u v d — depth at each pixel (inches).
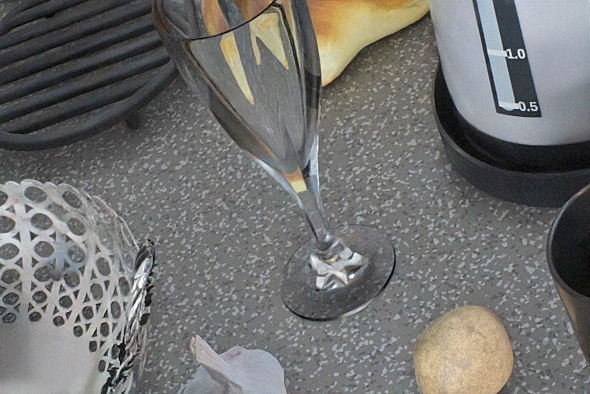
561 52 35.47
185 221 41.38
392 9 43.08
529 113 36.51
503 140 37.53
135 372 34.81
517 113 36.67
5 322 40.10
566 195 37.02
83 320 39.02
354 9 42.66
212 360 34.11
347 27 42.73
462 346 33.20
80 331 39.94
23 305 40.08
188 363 38.01
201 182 42.19
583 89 35.89
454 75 37.74
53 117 44.98
